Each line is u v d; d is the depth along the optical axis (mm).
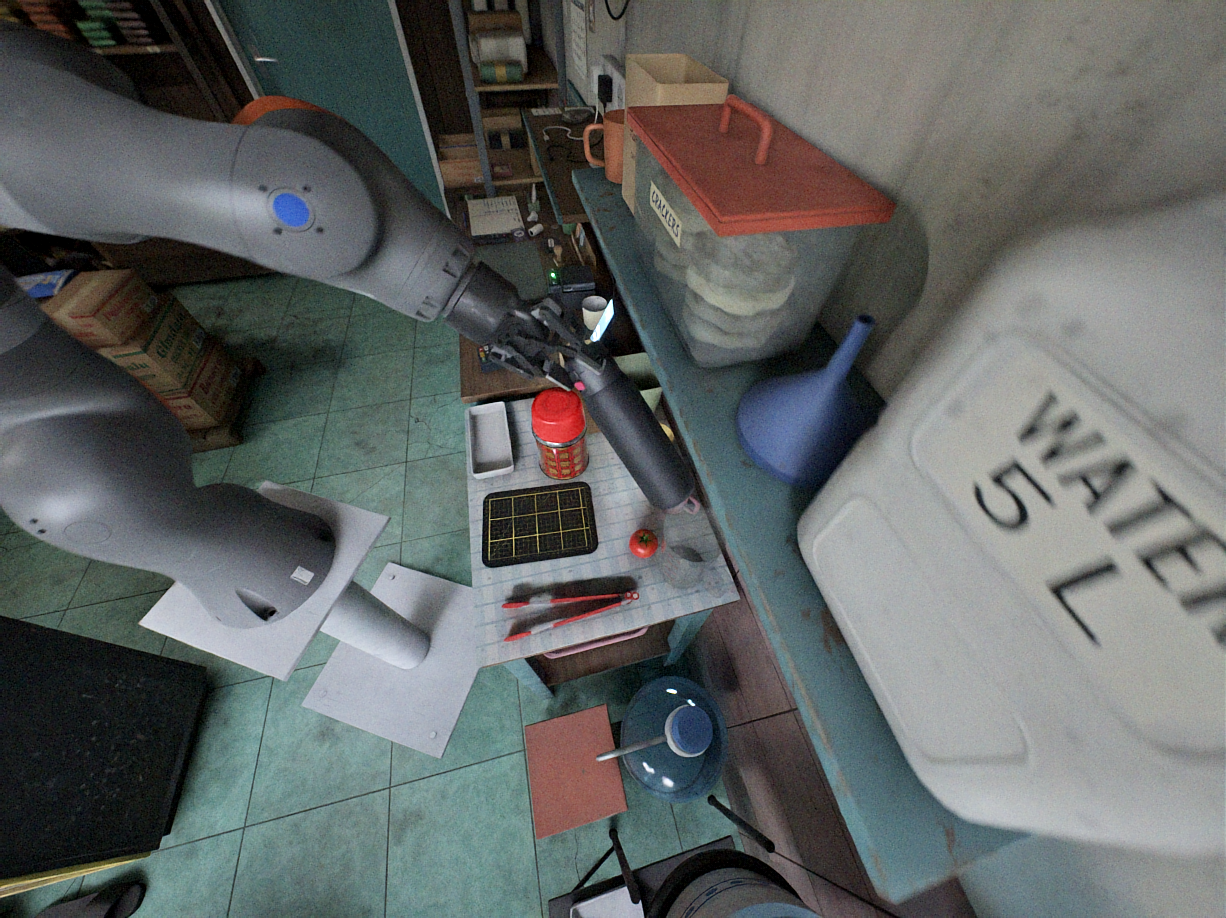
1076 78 228
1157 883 253
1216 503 101
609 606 781
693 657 1324
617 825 1171
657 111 432
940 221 320
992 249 288
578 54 1360
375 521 891
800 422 329
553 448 875
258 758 1229
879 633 231
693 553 875
